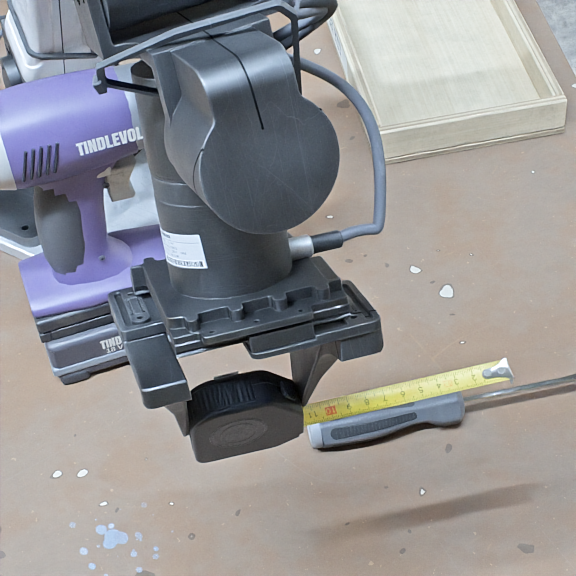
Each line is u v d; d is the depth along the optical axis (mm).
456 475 890
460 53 1203
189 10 587
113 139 849
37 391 971
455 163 1109
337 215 1076
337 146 527
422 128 1094
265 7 527
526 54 1165
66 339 947
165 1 557
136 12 555
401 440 914
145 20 567
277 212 528
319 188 531
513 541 851
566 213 1057
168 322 599
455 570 840
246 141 514
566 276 1009
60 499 902
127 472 913
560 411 921
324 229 1066
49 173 853
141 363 613
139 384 595
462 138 1109
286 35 595
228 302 604
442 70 1188
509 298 998
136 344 632
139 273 658
